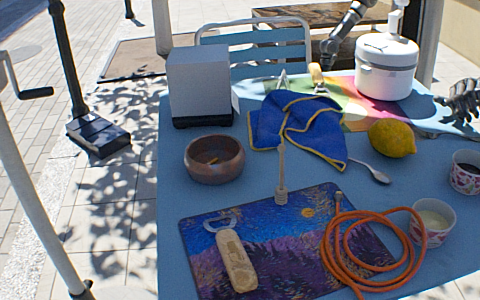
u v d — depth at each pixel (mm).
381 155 695
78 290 858
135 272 1358
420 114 819
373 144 684
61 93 2796
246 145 746
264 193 624
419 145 715
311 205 591
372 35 893
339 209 579
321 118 765
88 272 1352
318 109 774
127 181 1834
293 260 500
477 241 492
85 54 3558
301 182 643
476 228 514
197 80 748
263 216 576
